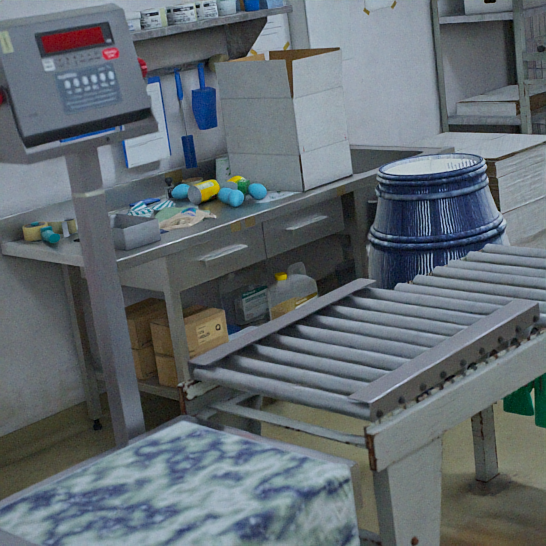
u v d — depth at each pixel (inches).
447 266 138.48
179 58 189.11
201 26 177.76
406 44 228.09
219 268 164.39
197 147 193.68
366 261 185.49
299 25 203.61
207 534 85.09
